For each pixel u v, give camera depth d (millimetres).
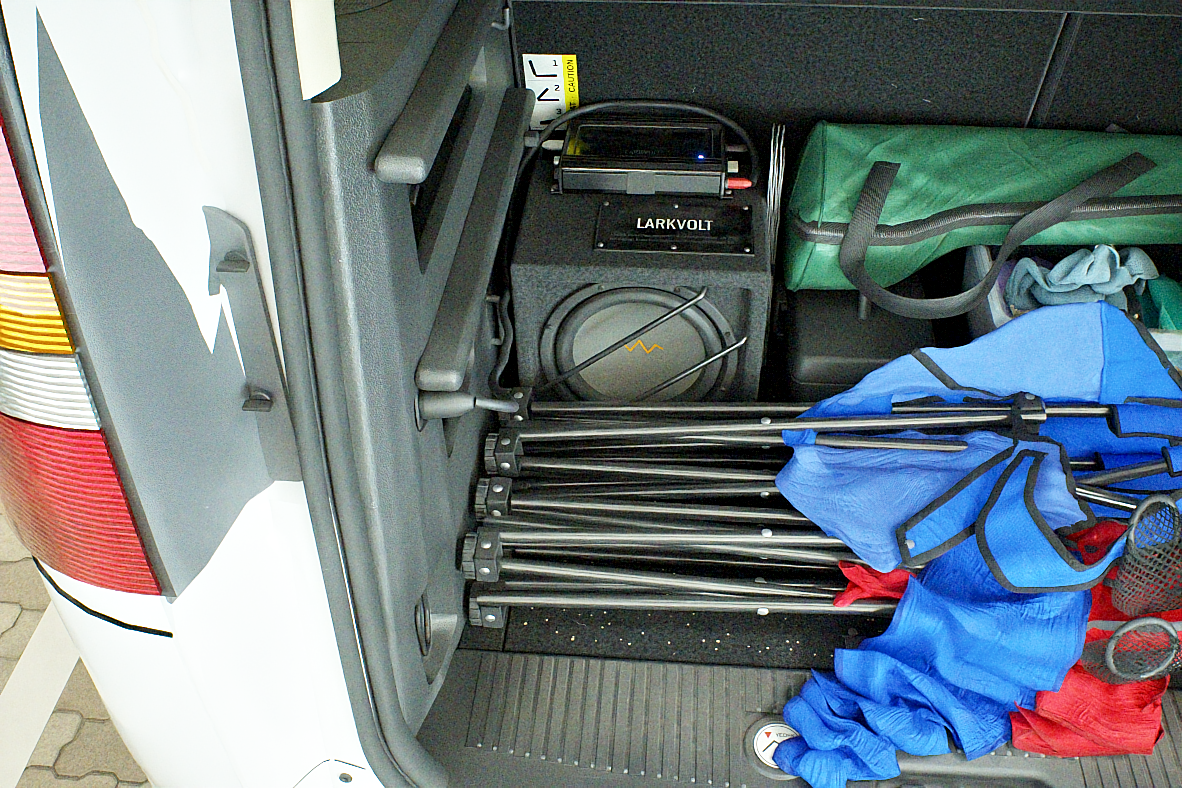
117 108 665
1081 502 1039
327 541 866
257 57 673
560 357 1263
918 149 1247
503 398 1034
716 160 1244
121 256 688
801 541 1095
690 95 1314
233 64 706
